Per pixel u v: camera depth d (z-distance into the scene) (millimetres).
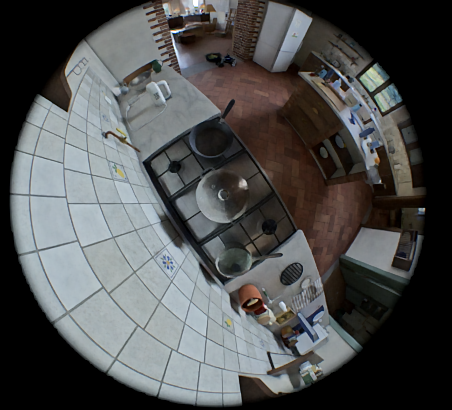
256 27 637
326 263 1507
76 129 177
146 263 279
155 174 647
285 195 1544
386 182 979
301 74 700
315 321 591
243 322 453
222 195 437
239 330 360
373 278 537
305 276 621
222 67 1635
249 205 678
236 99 1598
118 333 68
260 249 669
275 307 611
